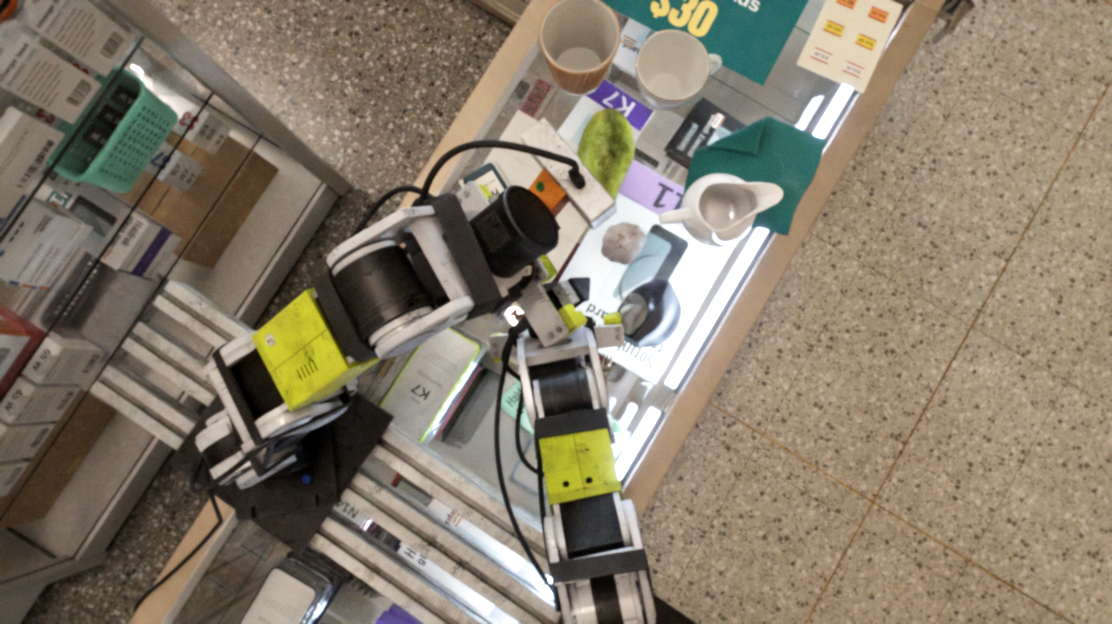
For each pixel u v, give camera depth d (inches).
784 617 73.64
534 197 22.05
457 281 20.31
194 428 37.02
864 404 75.74
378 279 19.64
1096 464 74.99
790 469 75.11
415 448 37.08
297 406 22.06
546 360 29.52
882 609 73.66
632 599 24.85
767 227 39.67
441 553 36.58
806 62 40.65
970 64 79.37
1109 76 79.13
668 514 74.73
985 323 76.52
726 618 73.66
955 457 75.14
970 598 73.73
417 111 79.22
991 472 74.97
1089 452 75.12
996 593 73.76
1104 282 76.88
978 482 74.87
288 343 21.69
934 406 75.68
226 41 80.15
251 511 36.24
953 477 74.94
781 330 76.57
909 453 75.21
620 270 44.51
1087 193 77.85
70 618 74.07
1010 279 76.97
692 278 44.43
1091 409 75.56
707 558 74.26
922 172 78.19
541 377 29.28
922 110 78.88
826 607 73.71
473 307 20.43
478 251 20.61
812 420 75.60
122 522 73.86
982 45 79.58
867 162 78.34
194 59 46.45
